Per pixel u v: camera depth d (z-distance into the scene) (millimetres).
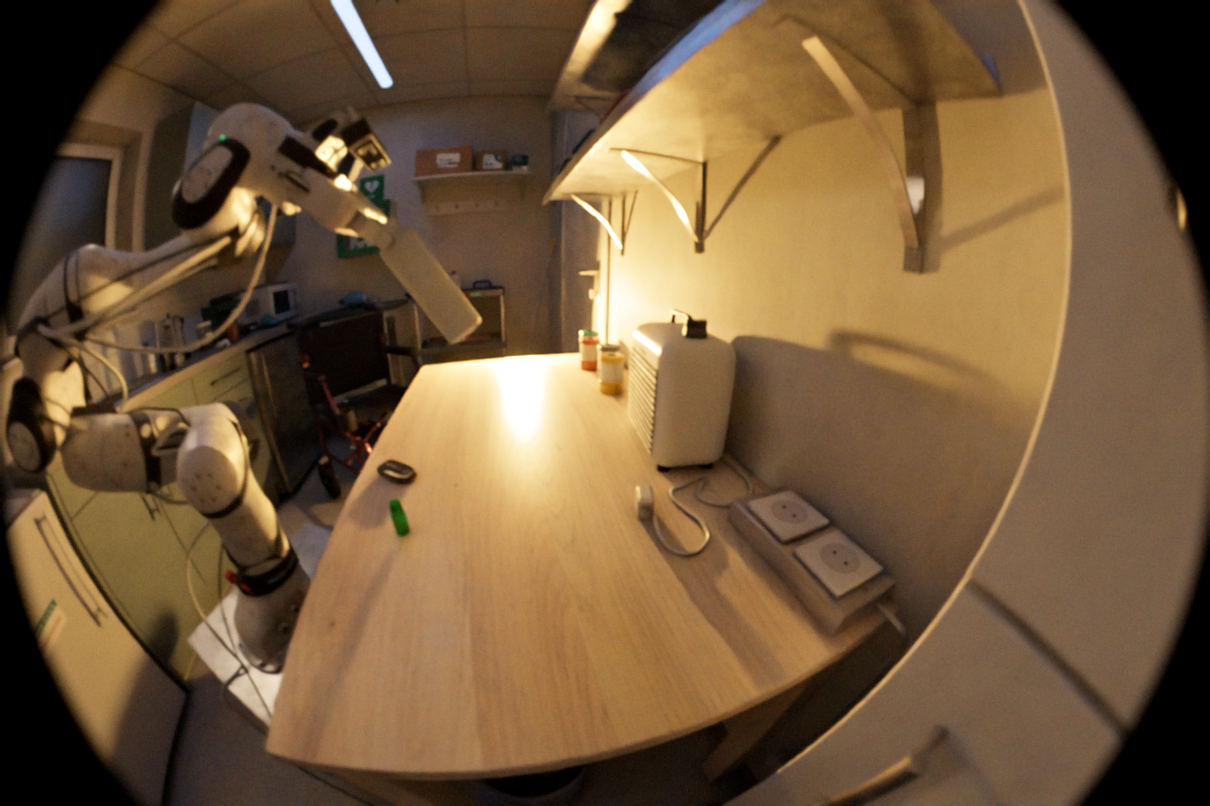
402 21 873
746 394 623
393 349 1785
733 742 524
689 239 734
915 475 316
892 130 249
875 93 217
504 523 484
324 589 328
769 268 519
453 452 661
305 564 571
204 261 232
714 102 345
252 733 457
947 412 273
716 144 505
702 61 250
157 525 561
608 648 312
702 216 671
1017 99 93
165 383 652
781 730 501
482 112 1988
